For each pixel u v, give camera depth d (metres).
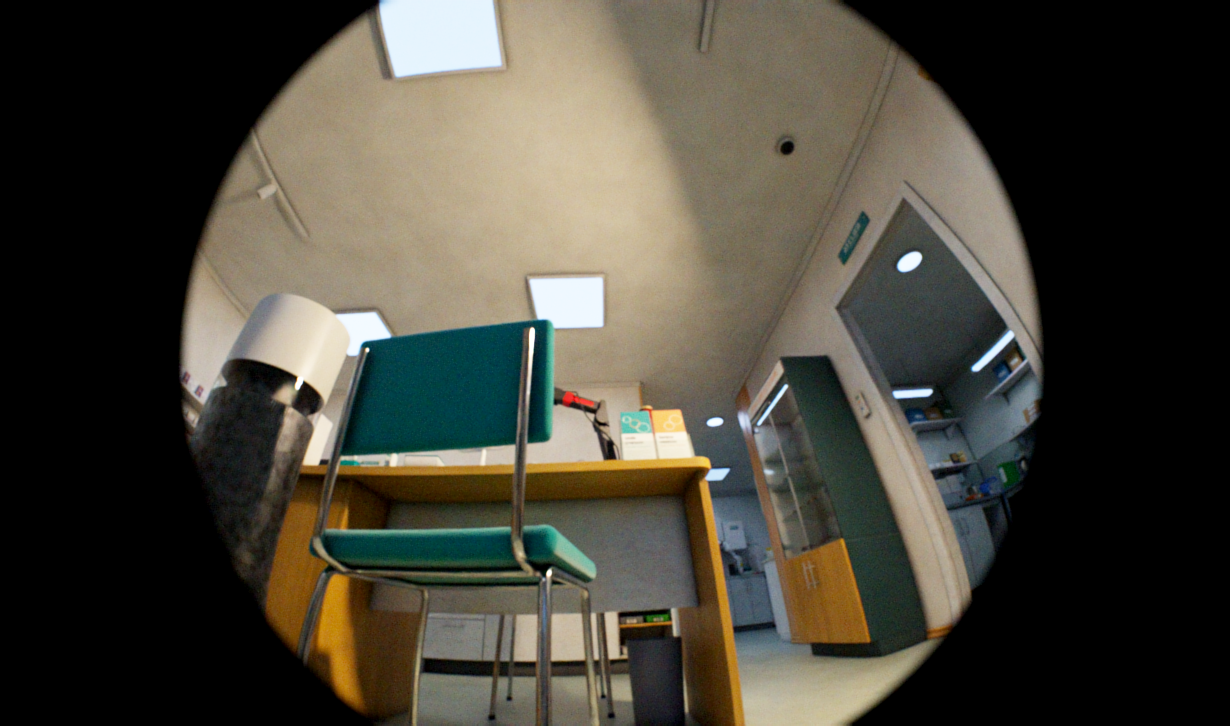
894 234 2.021
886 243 2.075
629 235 2.636
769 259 2.861
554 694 1.655
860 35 1.592
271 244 2.449
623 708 1.324
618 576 1.130
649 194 2.388
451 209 2.392
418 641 0.780
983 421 3.855
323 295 2.903
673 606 1.080
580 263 2.816
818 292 2.729
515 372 0.671
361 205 2.301
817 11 1.525
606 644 1.346
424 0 1.414
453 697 1.494
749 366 4.032
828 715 0.853
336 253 2.585
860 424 2.293
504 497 1.223
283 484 0.650
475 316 3.223
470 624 2.383
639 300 3.161
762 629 5.776
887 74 1.737
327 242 2.500
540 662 0.452
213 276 2.552
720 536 6.924
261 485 0.599
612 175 2.273
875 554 1.835
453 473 1.040
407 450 0.632
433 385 0.676
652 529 1.215
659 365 3.953
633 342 3.617
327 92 1.710
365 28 1.481
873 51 1.654
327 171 2.084
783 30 1.626
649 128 2.049
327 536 0.561
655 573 1.136
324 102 1.751
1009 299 1.256
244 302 2.871
